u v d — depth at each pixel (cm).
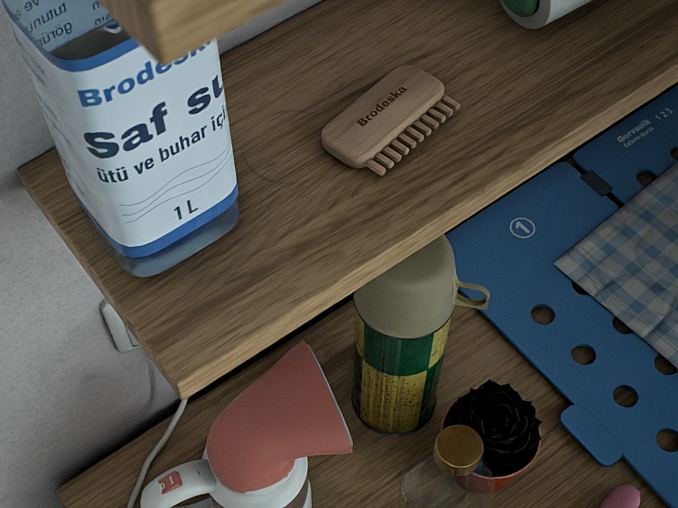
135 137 44.9
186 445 94.4
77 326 78.3
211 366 52.2
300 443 71.5
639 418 88.7
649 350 92.2
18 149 60.1
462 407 82.0
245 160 59.0
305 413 71.5
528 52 60.8
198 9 22.5
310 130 59.6
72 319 77.1
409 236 54.6
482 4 63.6
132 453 94.6
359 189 56.7
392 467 90.5
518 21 62.1
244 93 61.9
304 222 56.0
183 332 53.2
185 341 52.8
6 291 69.7
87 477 93.9
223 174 51.2
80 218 58.2
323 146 58.2
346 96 60.7
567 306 95.9
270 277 54.3
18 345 75.5
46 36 47.9
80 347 80.8
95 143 44.5
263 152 59.1
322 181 57.4
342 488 90.0
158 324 53.6
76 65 40.1
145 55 41.3
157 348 52.8
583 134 58.1
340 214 55.9
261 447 72.6
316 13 65.0
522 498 87.2
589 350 94.0
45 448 90.0
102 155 45.2
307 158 58.4
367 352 80.7
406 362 79.1
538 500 86.9
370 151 56.4
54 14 47.1
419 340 76.0
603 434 88.1
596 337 93.7
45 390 82.6
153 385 93.0
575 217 101.4
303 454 72.2
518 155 56.6
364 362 82.8
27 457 89.3
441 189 56.0
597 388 90.9
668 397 89.4
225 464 75.0
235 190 53.4
